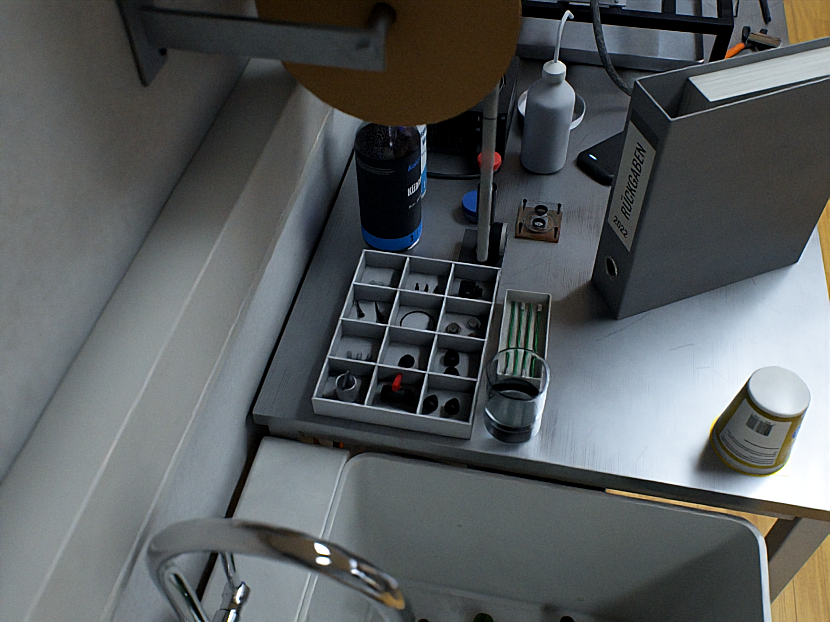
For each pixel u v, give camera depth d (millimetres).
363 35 593
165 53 661
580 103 1352
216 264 692
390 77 680
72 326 601
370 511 1088
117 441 563
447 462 1708
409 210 1112
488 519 1052
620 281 1043
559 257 1160
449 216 1217
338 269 1151
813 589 1764
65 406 581
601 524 1007
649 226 959
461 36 639
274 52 620
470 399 1004
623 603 1138
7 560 508
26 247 534
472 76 664
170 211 710
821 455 951
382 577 578
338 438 1037
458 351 1051
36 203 538
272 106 805
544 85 1178
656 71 1448
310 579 905
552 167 1262
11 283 524
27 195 527
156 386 612
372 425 985
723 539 975
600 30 1531
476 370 1032
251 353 999
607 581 1103
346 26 652
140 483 610
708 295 1111
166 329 625
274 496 971
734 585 979
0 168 498
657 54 1478
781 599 1751
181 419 667
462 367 1035
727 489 925
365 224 1142
